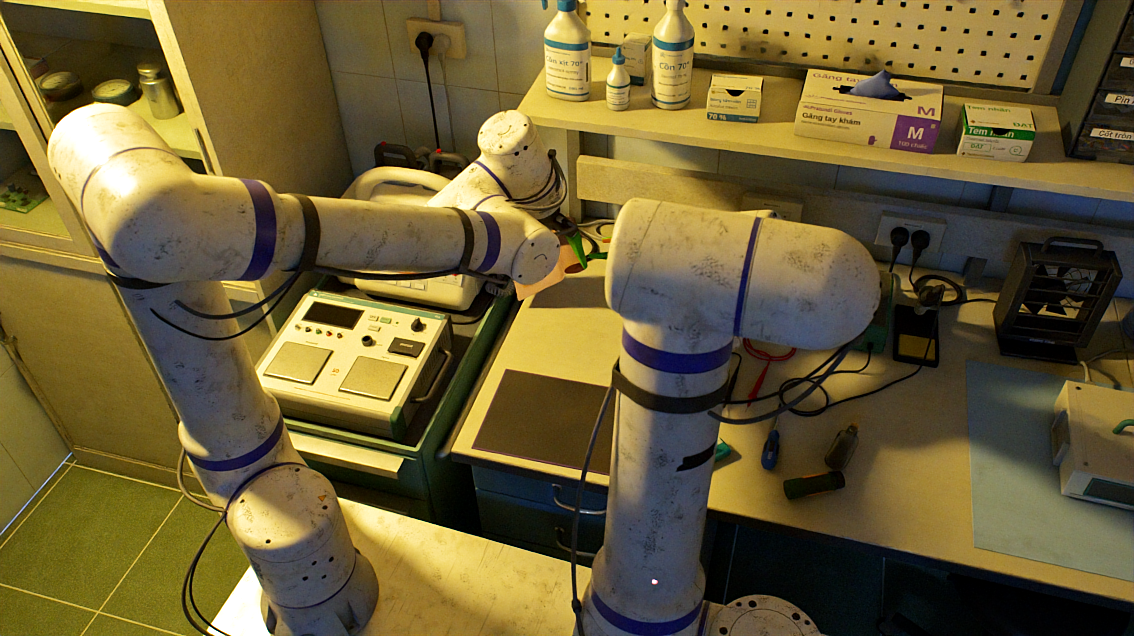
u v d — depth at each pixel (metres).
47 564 2.533
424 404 1.817
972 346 1.810
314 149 2.084
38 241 2.105
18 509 2.660
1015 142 1.483
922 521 1.513
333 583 1.463
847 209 1.865
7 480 2.602
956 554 1.466
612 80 1.623
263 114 1.868
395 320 1.879
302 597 1.444
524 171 1.542
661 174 1.936
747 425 1.674
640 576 1.170
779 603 1.261
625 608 1.190
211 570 2.505
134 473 2.733
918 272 1.980
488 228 1.375
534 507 1.779
